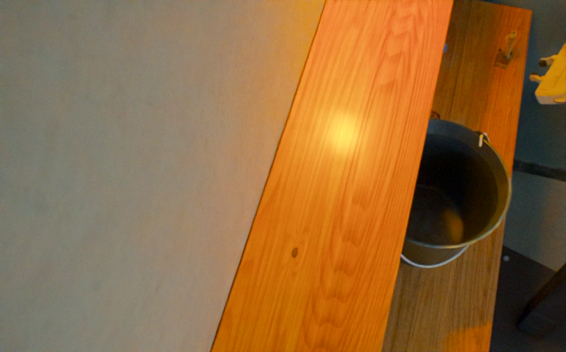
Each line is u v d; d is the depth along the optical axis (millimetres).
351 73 1166
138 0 431
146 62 468
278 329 947
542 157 2663
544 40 2131
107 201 457
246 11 704
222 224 828
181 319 735
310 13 1117
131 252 528
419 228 1669
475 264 1627
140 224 533
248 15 716
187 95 575
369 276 984
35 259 376
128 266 528
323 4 1239
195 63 576
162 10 475
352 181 1062
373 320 951
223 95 691
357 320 952
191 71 571
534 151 2644
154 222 567
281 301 967
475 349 1527
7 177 328
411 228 1669
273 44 879
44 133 353
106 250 476
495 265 1625
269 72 896
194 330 811
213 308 892
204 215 729
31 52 324
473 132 1532
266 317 955
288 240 1013
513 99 1864
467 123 1827
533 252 2603
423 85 1152
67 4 346
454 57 1939
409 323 1558
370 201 1044
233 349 934
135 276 551
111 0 394
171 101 538
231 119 749
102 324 502
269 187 1058
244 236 994
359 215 1032
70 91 371
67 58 359
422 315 1567
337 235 1016
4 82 308
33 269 376
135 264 544
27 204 353
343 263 994
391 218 1029
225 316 957
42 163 359
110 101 425
